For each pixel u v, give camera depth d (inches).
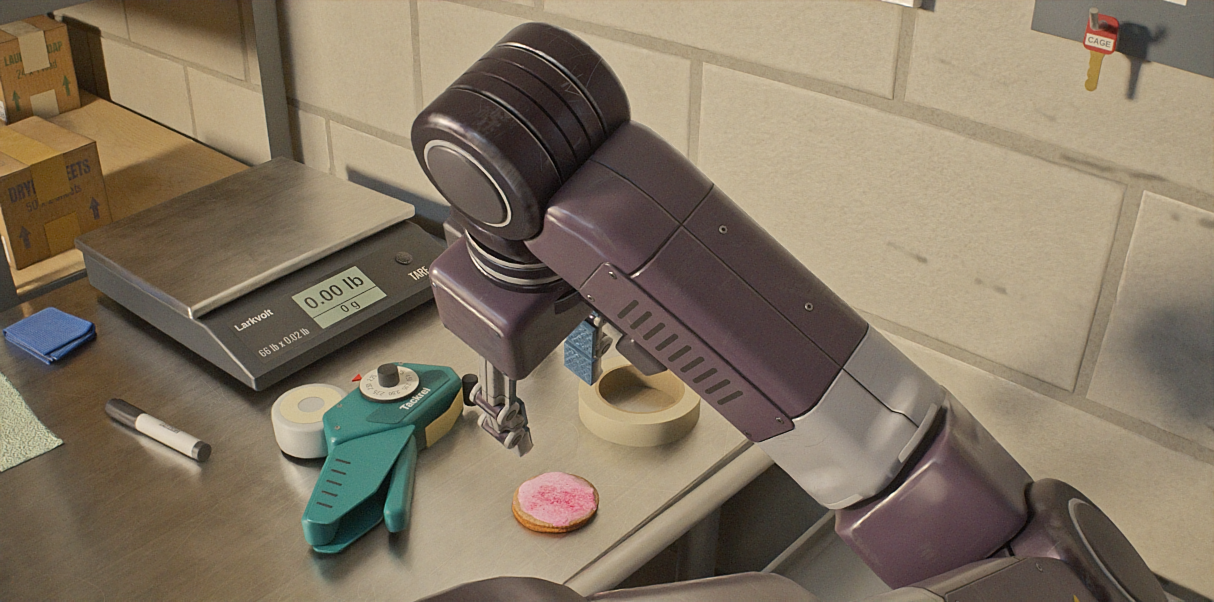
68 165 48.89
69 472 34.13
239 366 37.85
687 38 36.64
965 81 30.47
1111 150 28.27
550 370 40.41
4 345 41.02
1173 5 25.24
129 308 42.51
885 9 31.23
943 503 16.14
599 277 16.66
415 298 43.26
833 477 16.73
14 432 35.84
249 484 34.06
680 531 29.88
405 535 32.24
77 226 50.42
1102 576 15.23
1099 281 30.05
